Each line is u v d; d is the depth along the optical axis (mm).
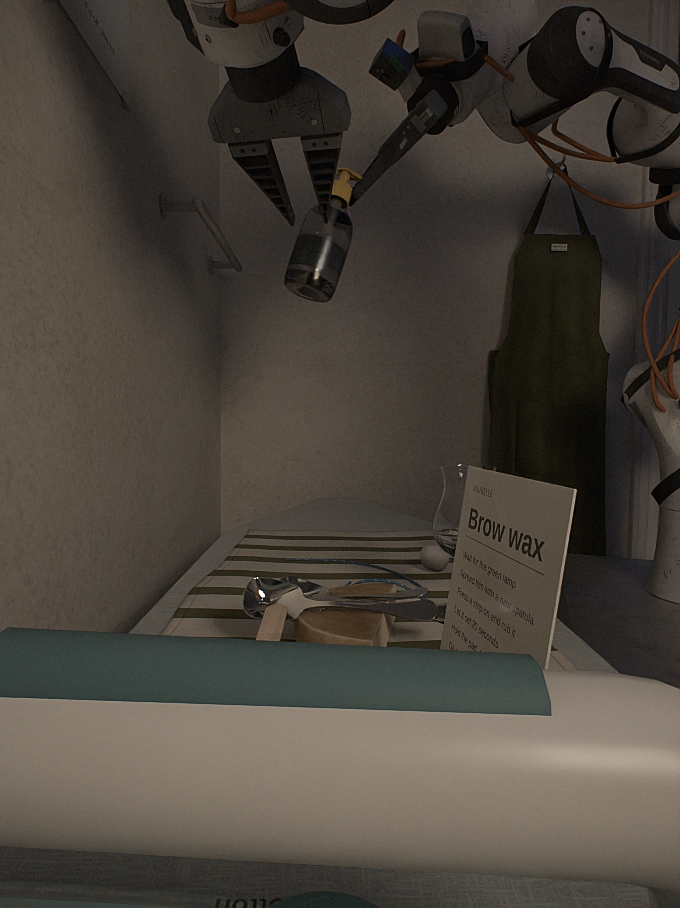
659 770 87
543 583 237
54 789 83
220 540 771
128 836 85
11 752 85
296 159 1222
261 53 432
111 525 635
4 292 425
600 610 820
